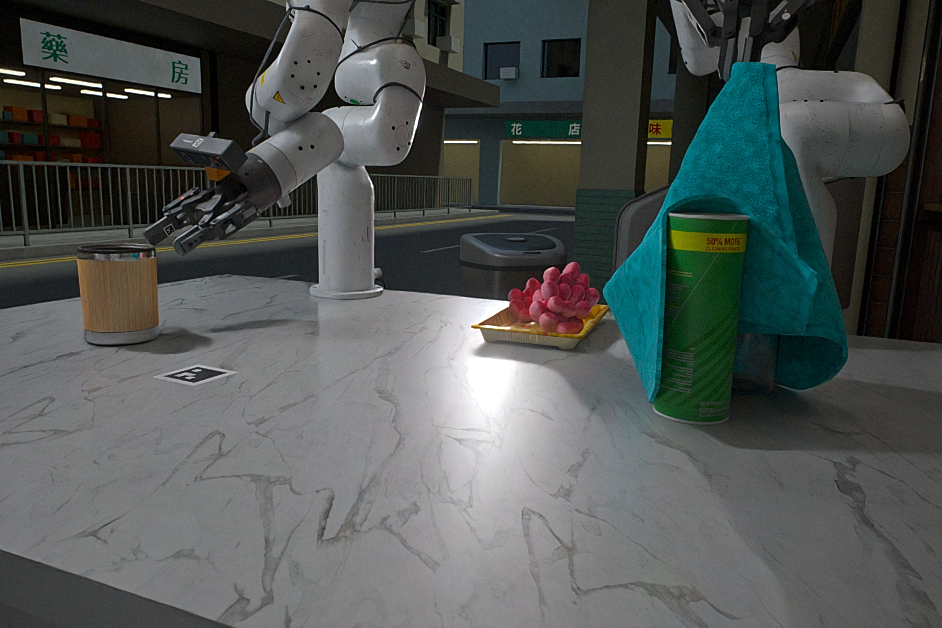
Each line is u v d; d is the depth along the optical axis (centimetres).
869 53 381.3
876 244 394.2
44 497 43.4
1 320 92.8
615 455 52.8
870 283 394.5
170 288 122.0
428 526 41.2
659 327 57.6
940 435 59.3
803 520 43.3
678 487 47.6
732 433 58.3
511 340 87.6
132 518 41.1
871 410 65.5
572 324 90.0
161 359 75.9
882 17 376.5
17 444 51.6
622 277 67.3
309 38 92.6
